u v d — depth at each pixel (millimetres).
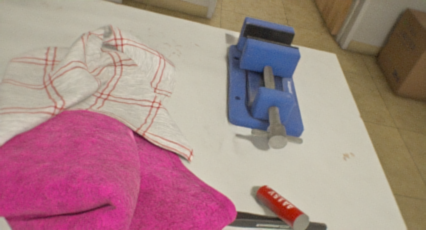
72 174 230
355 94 2056
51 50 381
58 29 442
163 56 425
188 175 310
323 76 502
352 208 337
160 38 480
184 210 264
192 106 393
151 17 515
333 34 2552
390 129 1880
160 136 329
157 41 473
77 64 338
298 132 387
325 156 382
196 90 416
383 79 2257
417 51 2015
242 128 385
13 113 278
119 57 380
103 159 250
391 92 2161
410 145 1817
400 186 1582
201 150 348
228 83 436
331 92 476
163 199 270
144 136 320
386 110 2005
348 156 390
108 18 487
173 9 2305
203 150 349
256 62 427
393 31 2361
